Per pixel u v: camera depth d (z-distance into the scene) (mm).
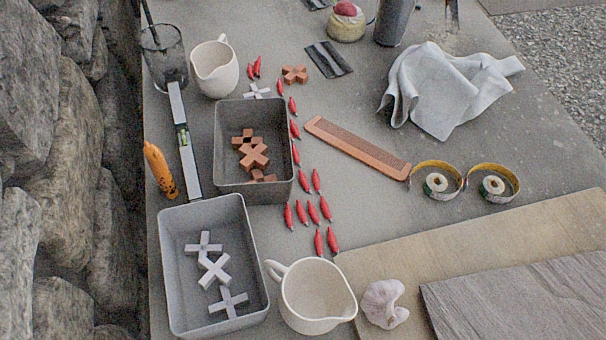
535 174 651
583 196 607
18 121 447
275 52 805
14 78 446
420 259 541
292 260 554
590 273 515
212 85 669
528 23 2263
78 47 733
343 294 482
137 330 786
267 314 511
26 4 529
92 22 805
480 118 718
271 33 840
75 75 673
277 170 637
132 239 894
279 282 492
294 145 659
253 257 513
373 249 547
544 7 2358
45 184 527
